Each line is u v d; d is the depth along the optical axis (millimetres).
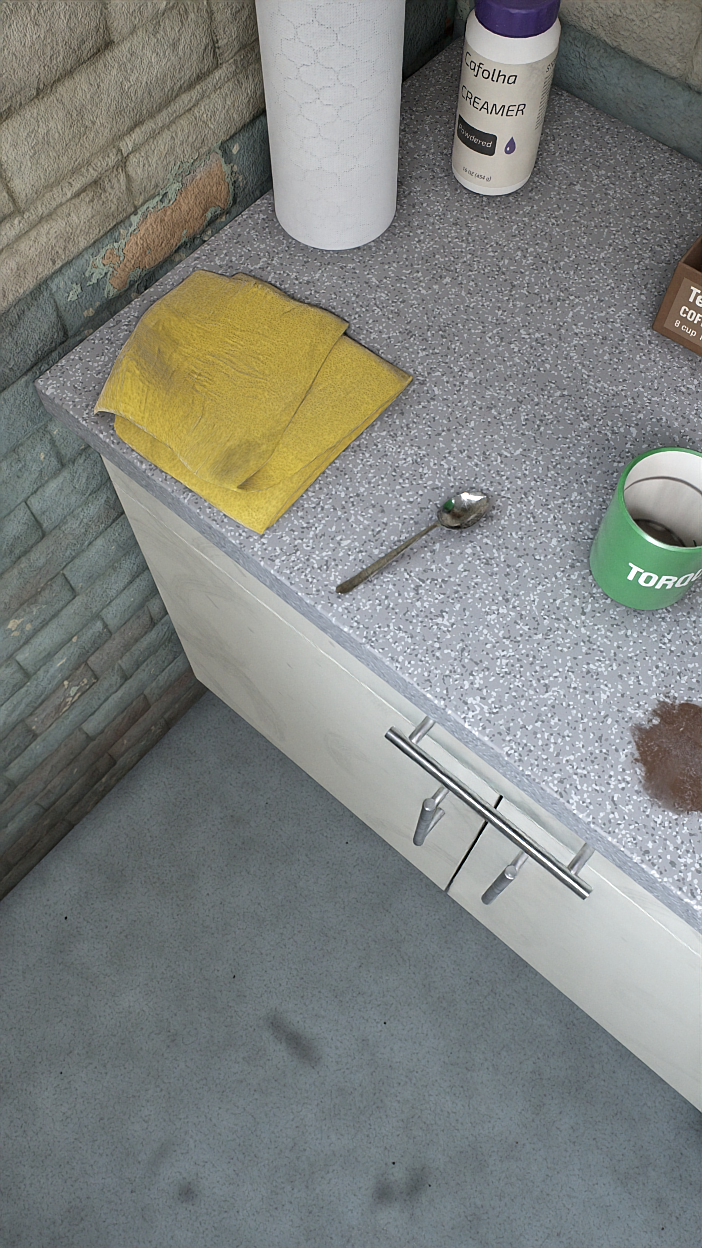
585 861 731
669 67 848
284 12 658
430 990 1431
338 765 1212
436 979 1437
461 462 750
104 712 1347
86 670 1226
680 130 883
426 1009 1420
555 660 681
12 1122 1361
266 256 839
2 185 671
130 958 1451
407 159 888
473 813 932
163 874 1503
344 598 702
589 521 727
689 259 754
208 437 749
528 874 957
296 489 731
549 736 657
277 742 1395
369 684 856
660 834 629
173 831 1531
